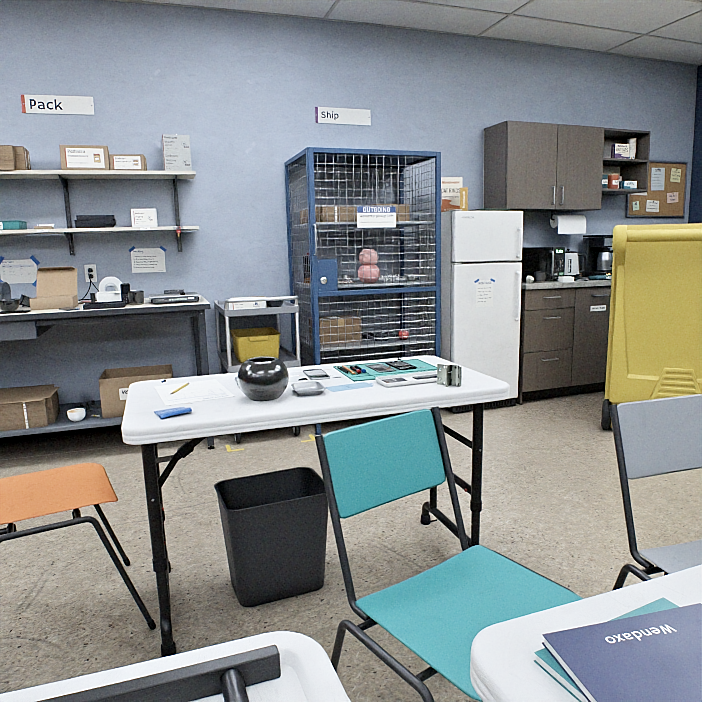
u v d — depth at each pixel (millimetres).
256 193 3964
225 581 2081
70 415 3301
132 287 3805
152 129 3679
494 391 1842
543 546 2267
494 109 4439
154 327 3895
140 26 3550
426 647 1053
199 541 2375
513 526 2438
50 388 3474
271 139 3934
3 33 3316
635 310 3415
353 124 4095
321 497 1928
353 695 1526
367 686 1557
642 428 1460
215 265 3957
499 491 2791
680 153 5112
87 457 3385
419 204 4370
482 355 4064
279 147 3960
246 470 3140
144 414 1633
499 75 4404
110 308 3152
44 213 3558
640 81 4840
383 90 4128
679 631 627
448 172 4403
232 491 2068
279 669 567
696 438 1498
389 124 4187
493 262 4036
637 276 3373
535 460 3178
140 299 3321
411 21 3981
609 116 4796
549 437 3549
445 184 4144
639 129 4920
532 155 4236
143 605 1783
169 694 529
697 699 529
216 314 3947
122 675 554
